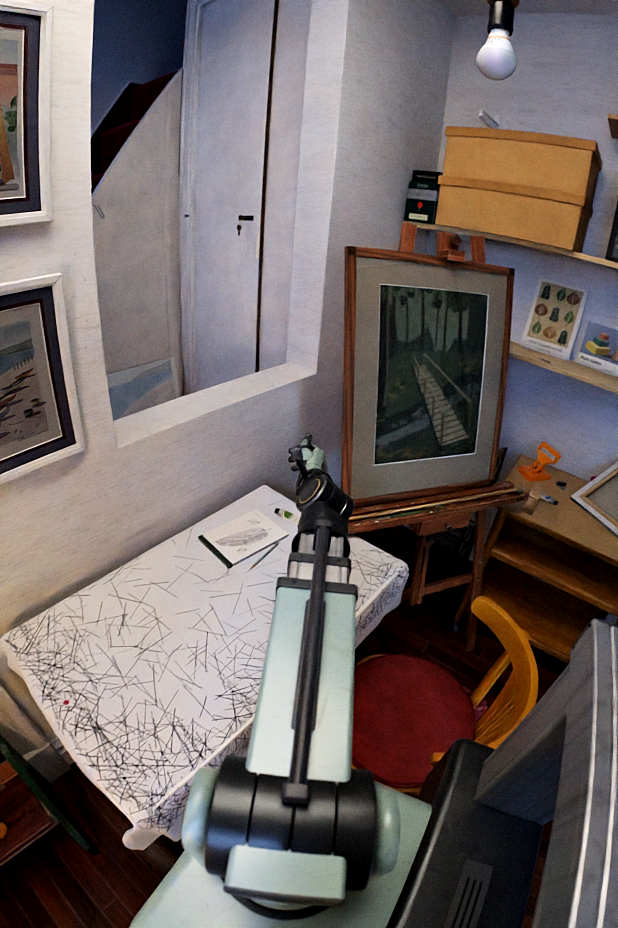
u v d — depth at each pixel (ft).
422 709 3.490
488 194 4.241
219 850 0.865
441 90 4.611
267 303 5.556
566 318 5.067
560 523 4.733
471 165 4.197
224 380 6.584
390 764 3.051
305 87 3.589
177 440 3.808
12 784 2.987
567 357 5.175
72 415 2.816
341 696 1.255
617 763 0.696
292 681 1.288
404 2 3.348
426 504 4.337
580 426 5.597
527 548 5.384
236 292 5.704
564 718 1.002
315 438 5.654
